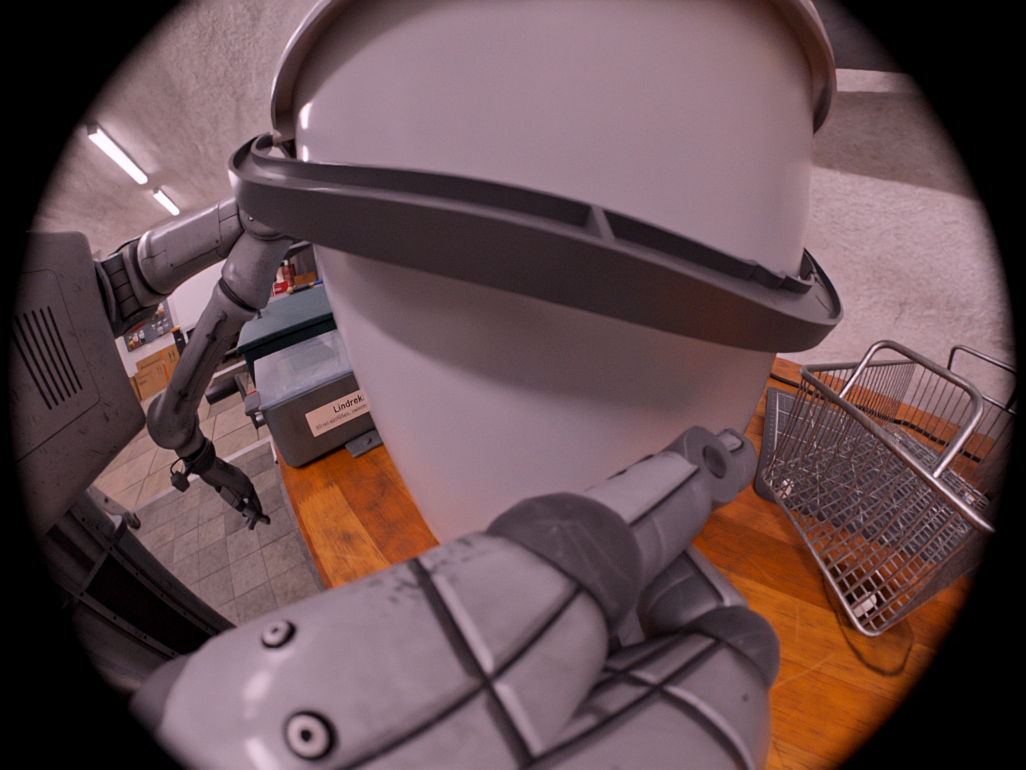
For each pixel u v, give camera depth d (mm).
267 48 531
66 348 77
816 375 333
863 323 277
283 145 77
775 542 139
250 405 201
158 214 1958
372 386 101
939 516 74
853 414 91
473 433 84
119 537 157
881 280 227
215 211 195
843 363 135
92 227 930
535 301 60
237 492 339
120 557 145
